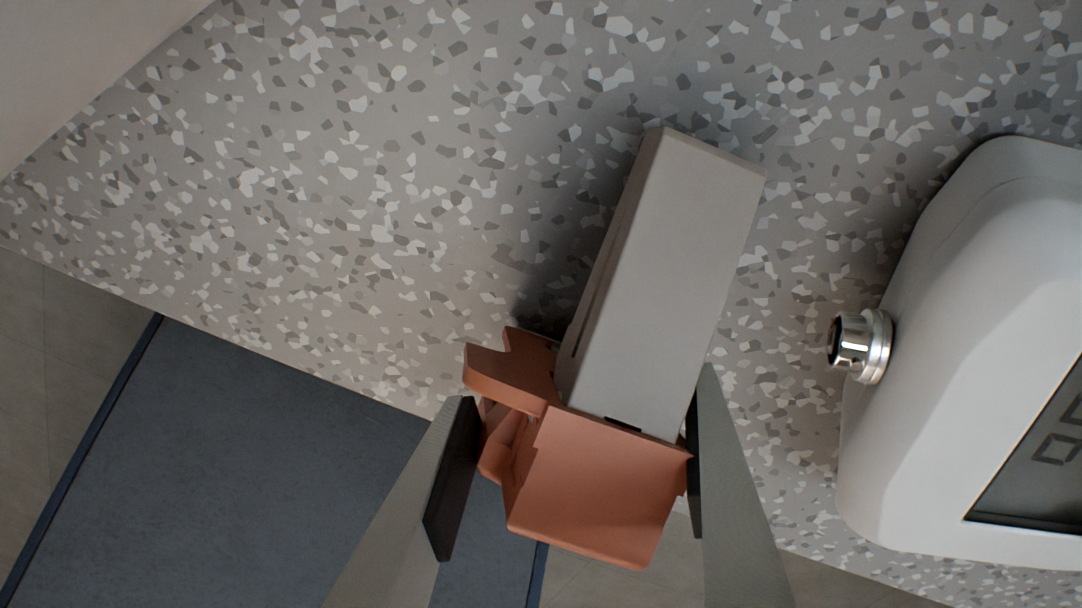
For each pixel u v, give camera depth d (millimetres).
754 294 164
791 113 138
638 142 146
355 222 166
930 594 227
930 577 221
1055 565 160
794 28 128
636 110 142
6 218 179
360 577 119
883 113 135
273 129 154
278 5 137
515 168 153
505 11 133
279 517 1149
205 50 145
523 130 148
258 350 196
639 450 127
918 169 141
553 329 178
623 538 129
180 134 158
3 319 1701
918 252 140
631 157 148
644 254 130
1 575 2641
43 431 1968
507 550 1253
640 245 130
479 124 148
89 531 1032
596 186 153
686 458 128
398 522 128
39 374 1811
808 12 126
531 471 126
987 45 124
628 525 129
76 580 988
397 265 172
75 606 969
